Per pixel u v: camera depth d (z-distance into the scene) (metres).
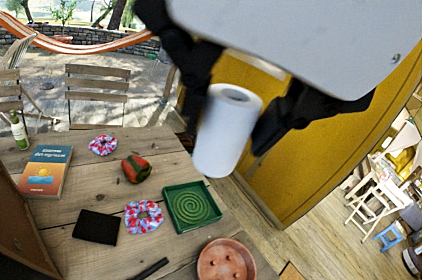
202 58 0.067
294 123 0.089
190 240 0.370
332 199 2.130
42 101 1.514
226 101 0.102
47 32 2.932
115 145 0.524
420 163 3.375
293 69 0.055
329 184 0.992
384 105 0.661
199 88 0.087
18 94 0.527
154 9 0.057
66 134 0.470
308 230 1.457
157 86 3.195
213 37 0.053
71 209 0.303
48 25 2.824
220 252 0.362
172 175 0.528
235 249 0.378
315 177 1.078
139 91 2.705
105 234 0.290
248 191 1.613
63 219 0.276
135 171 0.410
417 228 1.696
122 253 0.284
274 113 0.099
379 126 0.702
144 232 0.339
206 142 0.125
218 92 0.111
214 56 0.065
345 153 0.894
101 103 1.985
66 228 0.265
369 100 0.066
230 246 0.380
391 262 1.265
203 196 0.499
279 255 1.134
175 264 0.308
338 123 0.918
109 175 0.430
